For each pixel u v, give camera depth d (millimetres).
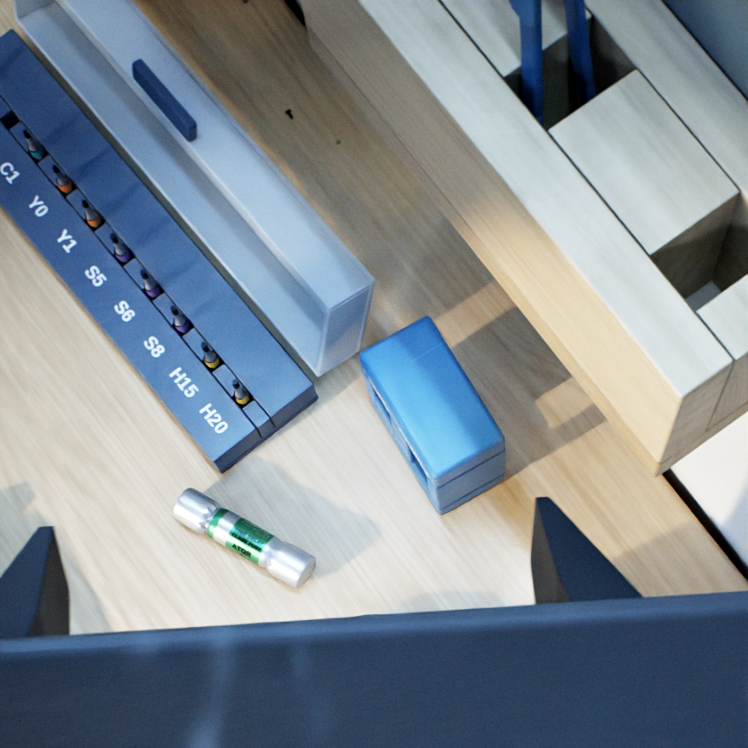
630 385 290
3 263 565
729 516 519
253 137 569
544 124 310
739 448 465
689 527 536
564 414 546
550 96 301
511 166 278
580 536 156
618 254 274
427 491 534
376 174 565
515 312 553
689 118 278
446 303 555
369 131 568
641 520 538
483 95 281
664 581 533
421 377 500
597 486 540
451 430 496
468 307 554
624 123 279
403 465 545
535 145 279
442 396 498
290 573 527
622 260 274
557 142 279
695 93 279
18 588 149
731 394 293
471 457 495
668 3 282
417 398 499
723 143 277
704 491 526
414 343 502
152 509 546
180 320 533
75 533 545
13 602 147
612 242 275
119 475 549
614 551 536
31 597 148
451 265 557
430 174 319
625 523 538
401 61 286
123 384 555
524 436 545
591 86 293
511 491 541
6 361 558
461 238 559
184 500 532
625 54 282
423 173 323
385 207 562
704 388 273
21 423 554
